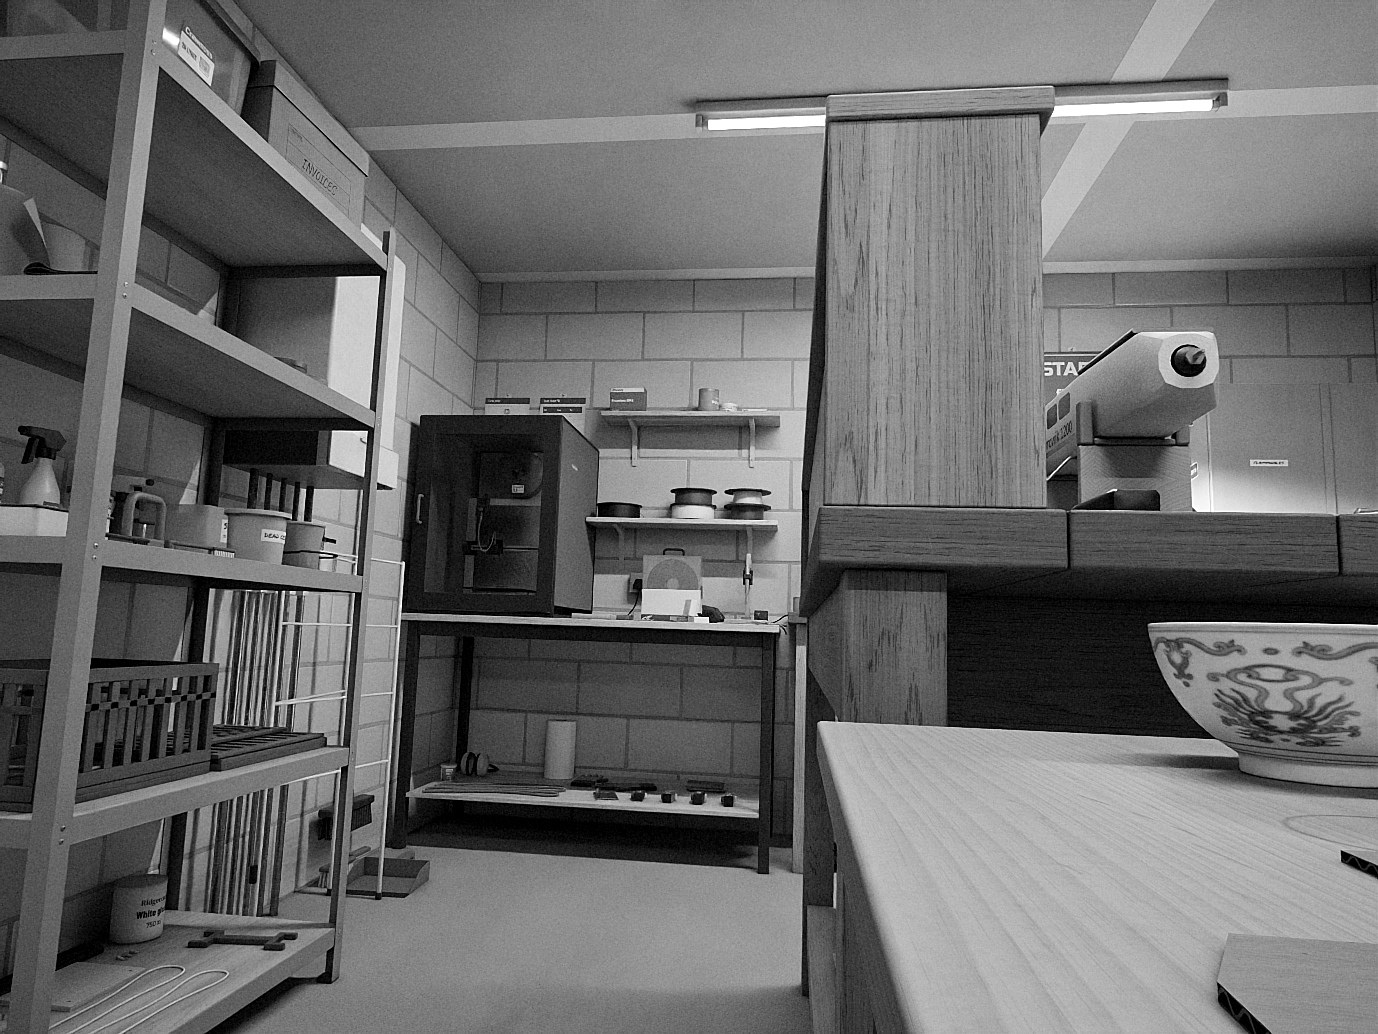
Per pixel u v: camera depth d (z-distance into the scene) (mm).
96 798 1430
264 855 2456
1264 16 2290
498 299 4229
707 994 2062
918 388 622
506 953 2277
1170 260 3741
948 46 2447
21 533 1400
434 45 2517
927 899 179
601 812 3859
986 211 632
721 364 4050
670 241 3726
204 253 2253
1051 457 1229
